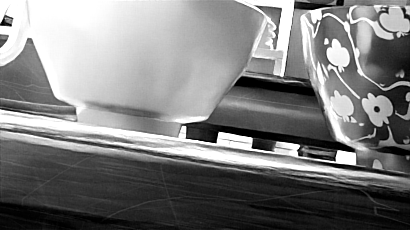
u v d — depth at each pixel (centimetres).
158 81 32.6
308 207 25.6
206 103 34.7
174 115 33.9
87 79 32.9
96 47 32.1
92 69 32.6
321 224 25.4
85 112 34.9
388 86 29.8
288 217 25.7
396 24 29.1
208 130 51.2
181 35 31.9
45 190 28.2
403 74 29.4
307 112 47.4
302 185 25.7
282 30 94.6
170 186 26.9
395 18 29.1
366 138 31.4
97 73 32.6
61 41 32.8
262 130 48.5
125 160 27.5
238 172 26.4
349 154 81.6
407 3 296.9
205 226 26.5
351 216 25.2
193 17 31.8
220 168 26.6
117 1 31.3
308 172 27.9
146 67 32.2
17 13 42.4
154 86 32.7
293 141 48.8
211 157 28.3
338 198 25.3
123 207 27.4
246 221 26.1
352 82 30.8
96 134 37.9
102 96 33.0
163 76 32.5
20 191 28.5
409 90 29.5
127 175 27.4
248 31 34.1
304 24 33.6
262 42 95.3
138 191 27.2
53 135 28.7
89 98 33.3
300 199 25.7
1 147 28.8
